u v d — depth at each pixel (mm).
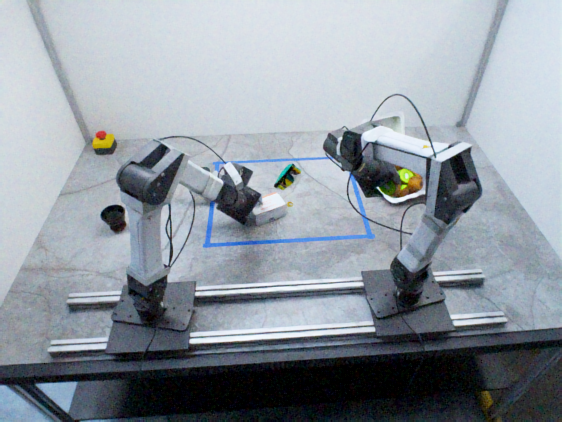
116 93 1483
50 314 1026
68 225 1264
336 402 1352
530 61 1235
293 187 1394
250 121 1608
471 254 1165
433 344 963
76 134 1525
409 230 1239
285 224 1262
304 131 1657
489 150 1501
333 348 958
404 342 967
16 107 1156
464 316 981
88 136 1586
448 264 1139
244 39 1379
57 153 1378
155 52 1388
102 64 1403
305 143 1593
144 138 1628
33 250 1188
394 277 945
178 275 1117
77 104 1502
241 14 1321
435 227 775
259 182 1415
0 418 1522
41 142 1281
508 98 1362
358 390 1381
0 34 1094
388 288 1037
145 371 934
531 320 1003
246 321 1010
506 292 1067
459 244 1195
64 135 1432
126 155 1542
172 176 789
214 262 1151
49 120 1335
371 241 1206
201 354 949
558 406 1534
